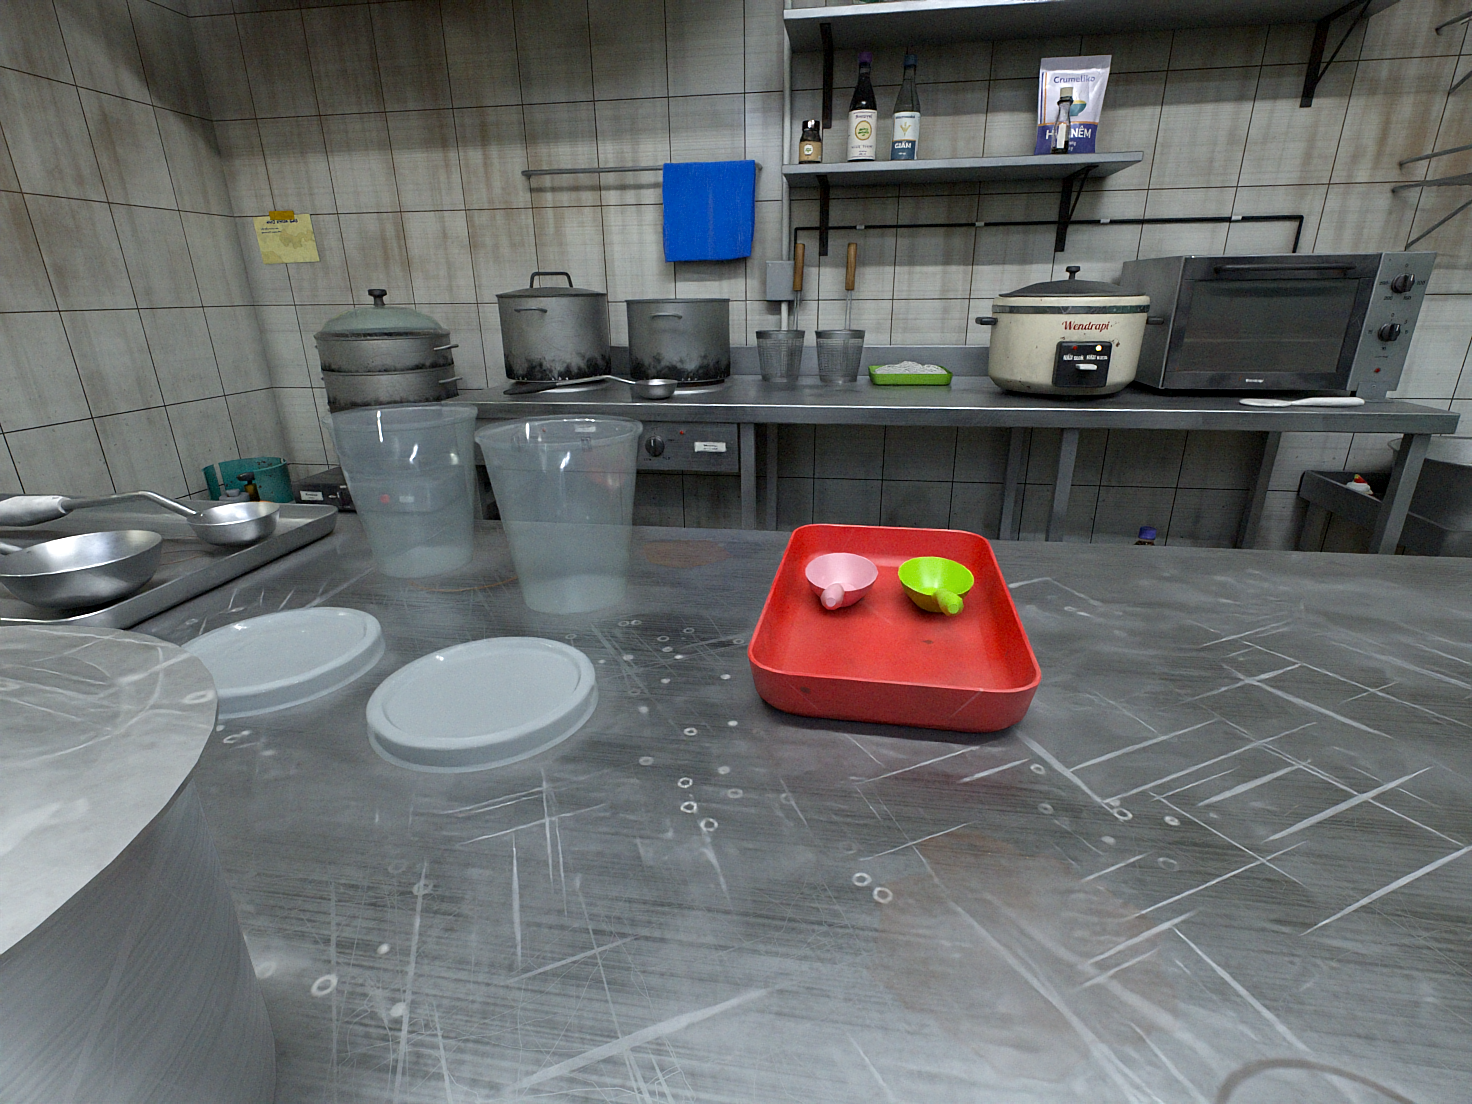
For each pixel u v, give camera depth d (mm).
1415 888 216
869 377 1975
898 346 1978
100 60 1763
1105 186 1789
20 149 1604
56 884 97
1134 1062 169
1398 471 1421
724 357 1751
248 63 2005
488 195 2024
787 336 1840
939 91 1776
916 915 209
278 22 1957
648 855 232
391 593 437
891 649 358
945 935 202
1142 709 309
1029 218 1838
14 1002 96
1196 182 1757
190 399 2040
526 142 1962
